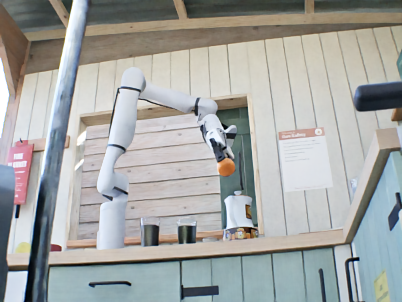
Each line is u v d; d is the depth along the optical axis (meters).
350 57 2.273
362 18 2.396
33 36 2.768
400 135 0.801
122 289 1.420
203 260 1.418
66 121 0.515
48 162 0.498
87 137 3.282
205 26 2.550
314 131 2.128
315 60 2.300
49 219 0.487
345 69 2.258
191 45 2.477
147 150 3.157
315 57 2.308
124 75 1.829
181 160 3.069
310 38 2.365
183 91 2.354
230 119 2.360
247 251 1.387
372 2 2.415
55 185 0.497
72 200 2.197
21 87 2.569
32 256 0.475
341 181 2.001
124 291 1.416
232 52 2.409
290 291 1.330
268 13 2.589
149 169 3.089
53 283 1.466
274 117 2.201
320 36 2.360
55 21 2.778
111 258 1.451
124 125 1.775
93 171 3.160
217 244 1.413
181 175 3.023
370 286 1.079
